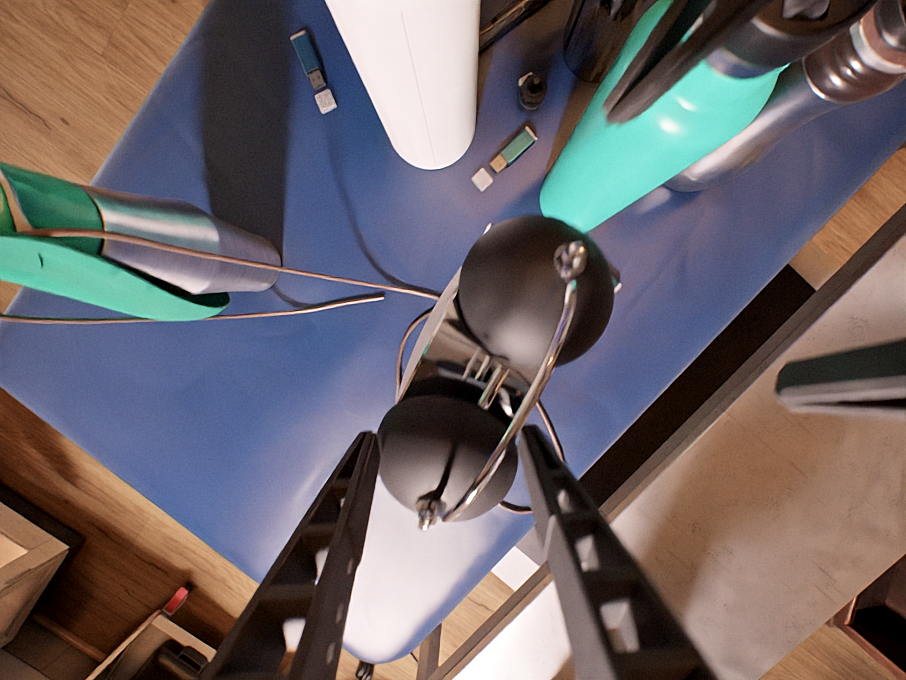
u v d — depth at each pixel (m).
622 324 0.366
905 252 0.390
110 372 0.387
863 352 0.067
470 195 0.352
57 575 1.143
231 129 0.351
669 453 0.445
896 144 0.348
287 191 0.357
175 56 0.353
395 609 0.415
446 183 0.351
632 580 0.065
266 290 0.370
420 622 0.419
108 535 1.163
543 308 0.094
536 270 0.094
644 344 0.369
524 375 0.120
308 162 0.352
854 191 0.360
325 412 0.386
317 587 0.063
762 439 0.421
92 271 0.189
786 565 0.440
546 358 0.072
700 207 0.349
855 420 0.415
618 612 0.070
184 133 0.354
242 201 0.359
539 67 0.336
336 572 0.069
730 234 0.352
